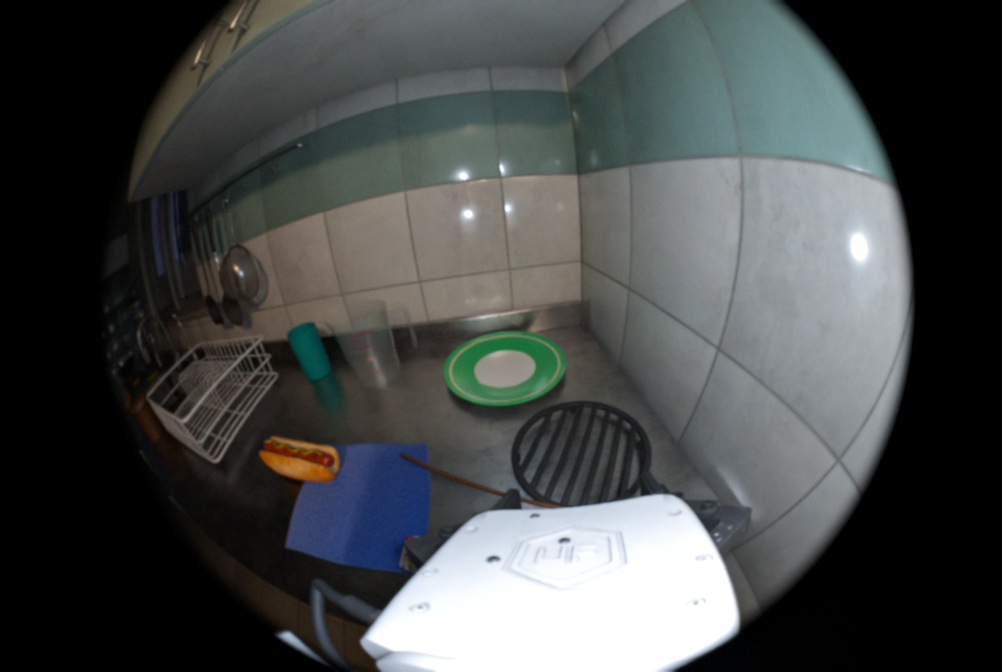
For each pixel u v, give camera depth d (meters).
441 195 0.489
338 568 0.118
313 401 0.392
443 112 0.424
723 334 0.205
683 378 0.273
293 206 0.433
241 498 0.142
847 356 0.051
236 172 0.351
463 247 0.535
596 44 0.270
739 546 0.093
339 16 0.123
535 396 0.378
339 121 0.388
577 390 0.401
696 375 0.248
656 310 0.327
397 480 0.257
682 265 0.261
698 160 0.193
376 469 0.270
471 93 0.416
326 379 0.462
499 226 0.529
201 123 0.121
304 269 0.490
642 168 0.295
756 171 0.126
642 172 0.297
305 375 0.472
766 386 0.141
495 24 0.236
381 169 0.448
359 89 0.358
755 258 0.153
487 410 0.381
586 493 0.215
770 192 0.118
